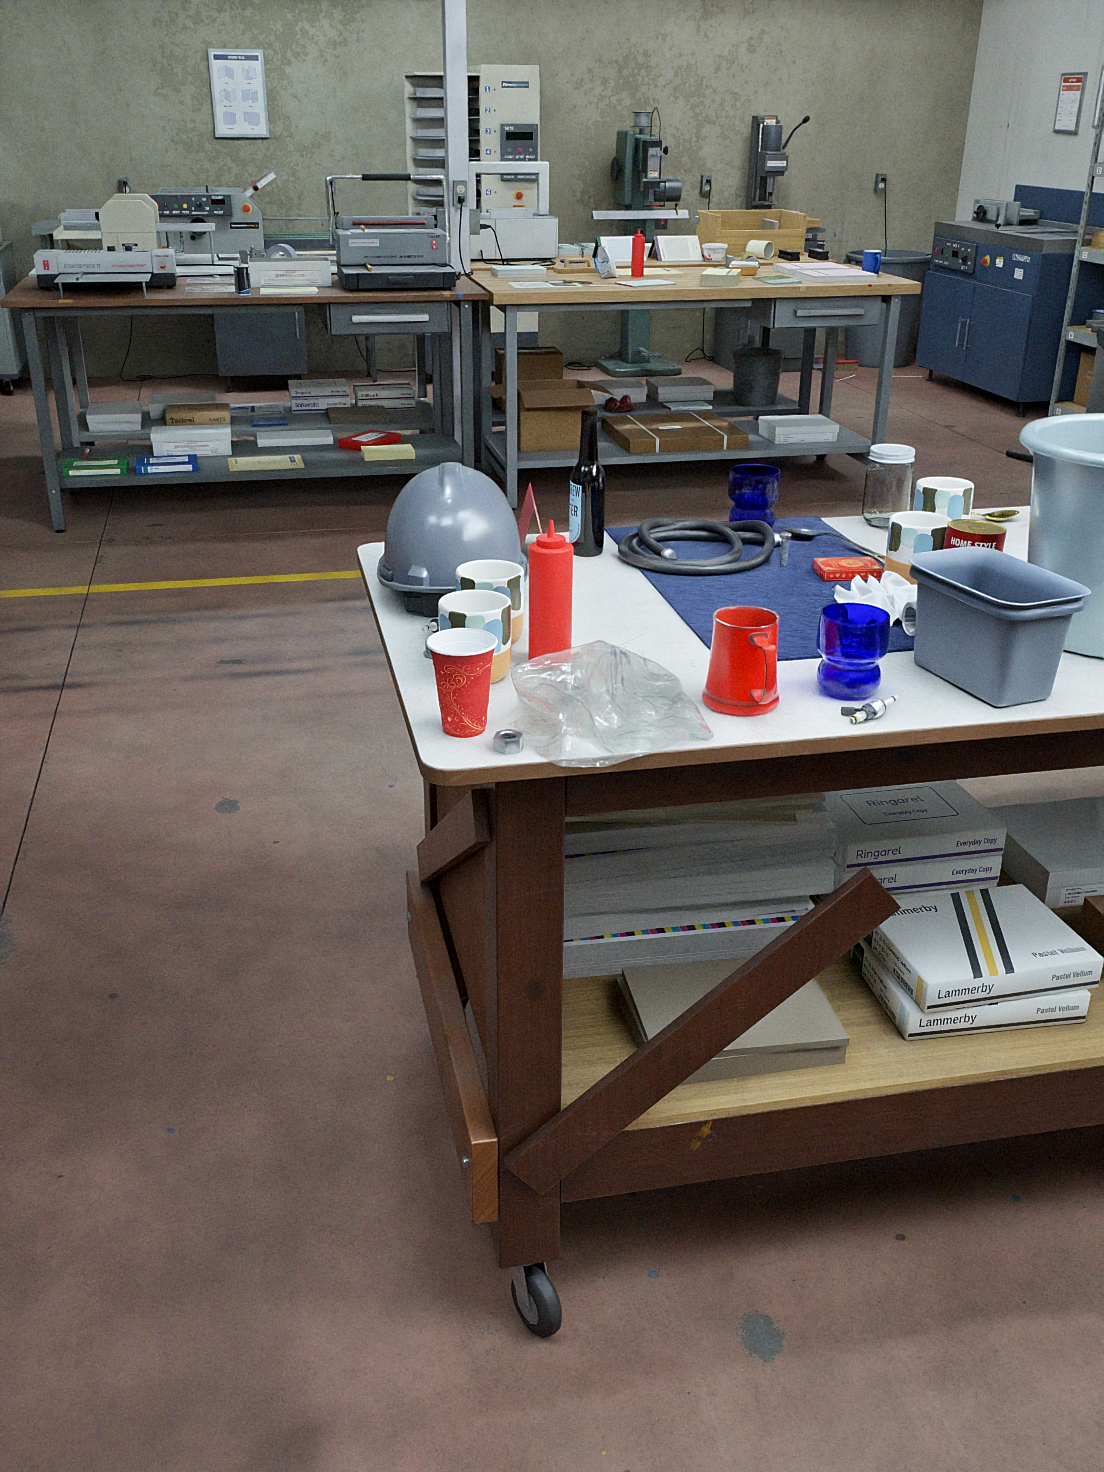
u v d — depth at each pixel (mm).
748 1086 1915
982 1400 1884
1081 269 7402
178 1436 1826
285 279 5594
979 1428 1845
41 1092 2448
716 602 1989
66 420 5985
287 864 3176
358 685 4149
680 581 2076
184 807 3429
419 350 7033
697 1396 1884
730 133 8859
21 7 7799
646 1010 1991
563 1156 1825
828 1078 1932
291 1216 2179
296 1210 2191
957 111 9103
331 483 6326
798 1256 2111
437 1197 2218
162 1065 2516
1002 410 7888
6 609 4741
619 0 8411
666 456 6018
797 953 1767
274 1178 2255
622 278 5955
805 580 2083
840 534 2305
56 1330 1981
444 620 1683
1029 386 7616
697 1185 2246
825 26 8718
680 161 8865
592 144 8712
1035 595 1689
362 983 2751
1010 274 7629
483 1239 2137
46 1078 2483
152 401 6613
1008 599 1731
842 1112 1922
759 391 6951
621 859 2067
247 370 8173
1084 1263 2106
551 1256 1920
